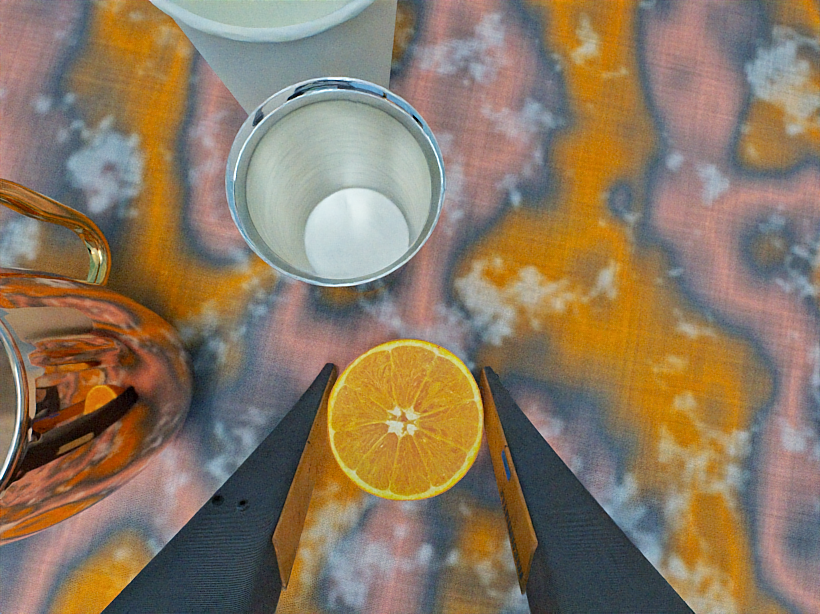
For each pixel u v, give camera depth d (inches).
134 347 5.46
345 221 7.83
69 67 8.44
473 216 8.60
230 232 8.26
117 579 7.45
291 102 5.26
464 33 9.04
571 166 8.85
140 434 5.46
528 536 4.46
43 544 7.44
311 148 6.28
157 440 5.99
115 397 4.96
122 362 5.16
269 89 5.87
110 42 8.55
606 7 9.32
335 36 5.07
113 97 8.42
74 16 8.56
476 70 8.96
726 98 9.25
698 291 8.71
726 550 8.15
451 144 8.74
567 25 9.22
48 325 4.50
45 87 8.36
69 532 7.49
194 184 8.32
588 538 4.27
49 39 8.48
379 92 5.25
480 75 8.96
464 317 8.35
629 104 9.09
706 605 8.01
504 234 8.59
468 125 8.81
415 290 8.35
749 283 8.80
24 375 4.01
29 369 4.14
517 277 8.51
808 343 8.73
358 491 7.86
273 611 4.31
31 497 4.27
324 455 7.90
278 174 6.09
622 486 8.17
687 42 9.35
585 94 9.06
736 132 9.17
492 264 8.51
